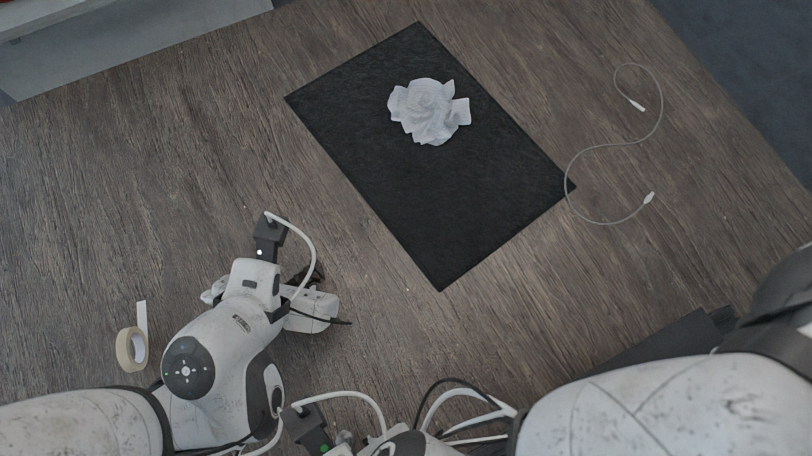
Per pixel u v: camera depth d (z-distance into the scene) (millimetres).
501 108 1025
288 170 965
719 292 903
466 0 1131
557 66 1072
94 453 334
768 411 205
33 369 821
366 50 1067
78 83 1023
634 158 997
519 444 313
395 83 1039
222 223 923
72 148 969
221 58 1054
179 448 591
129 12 1270
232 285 654
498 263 910
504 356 852
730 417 210
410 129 996
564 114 1029
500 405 380
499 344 859
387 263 904
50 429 318
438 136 963
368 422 808
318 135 990
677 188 976
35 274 878
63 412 337
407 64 1057
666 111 1039
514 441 336
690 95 1056
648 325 878
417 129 980
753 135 1025
